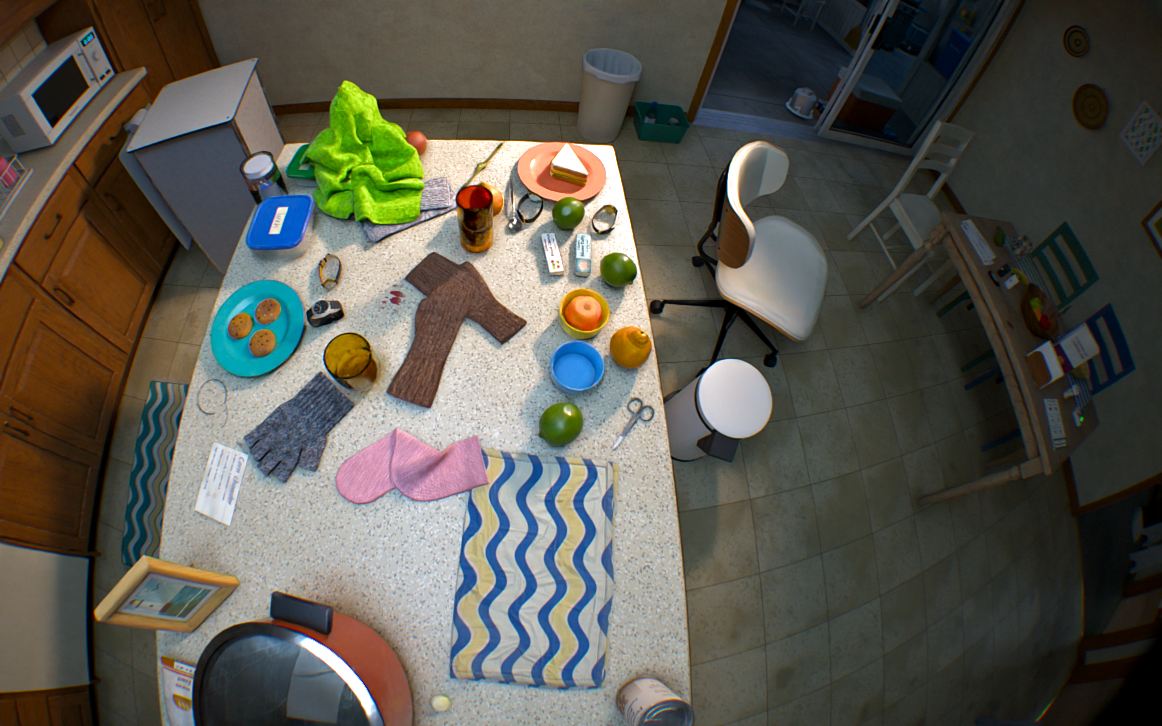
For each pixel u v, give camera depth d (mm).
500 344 716
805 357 1729
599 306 723
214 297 1670
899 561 1126
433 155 978
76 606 606
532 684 396
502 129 2479
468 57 2300
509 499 563
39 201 821
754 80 3228
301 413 599
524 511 554
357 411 622
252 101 1303
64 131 1017
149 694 578
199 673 226
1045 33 1380
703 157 2491
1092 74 1063
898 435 1488
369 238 816
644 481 593
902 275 1626
